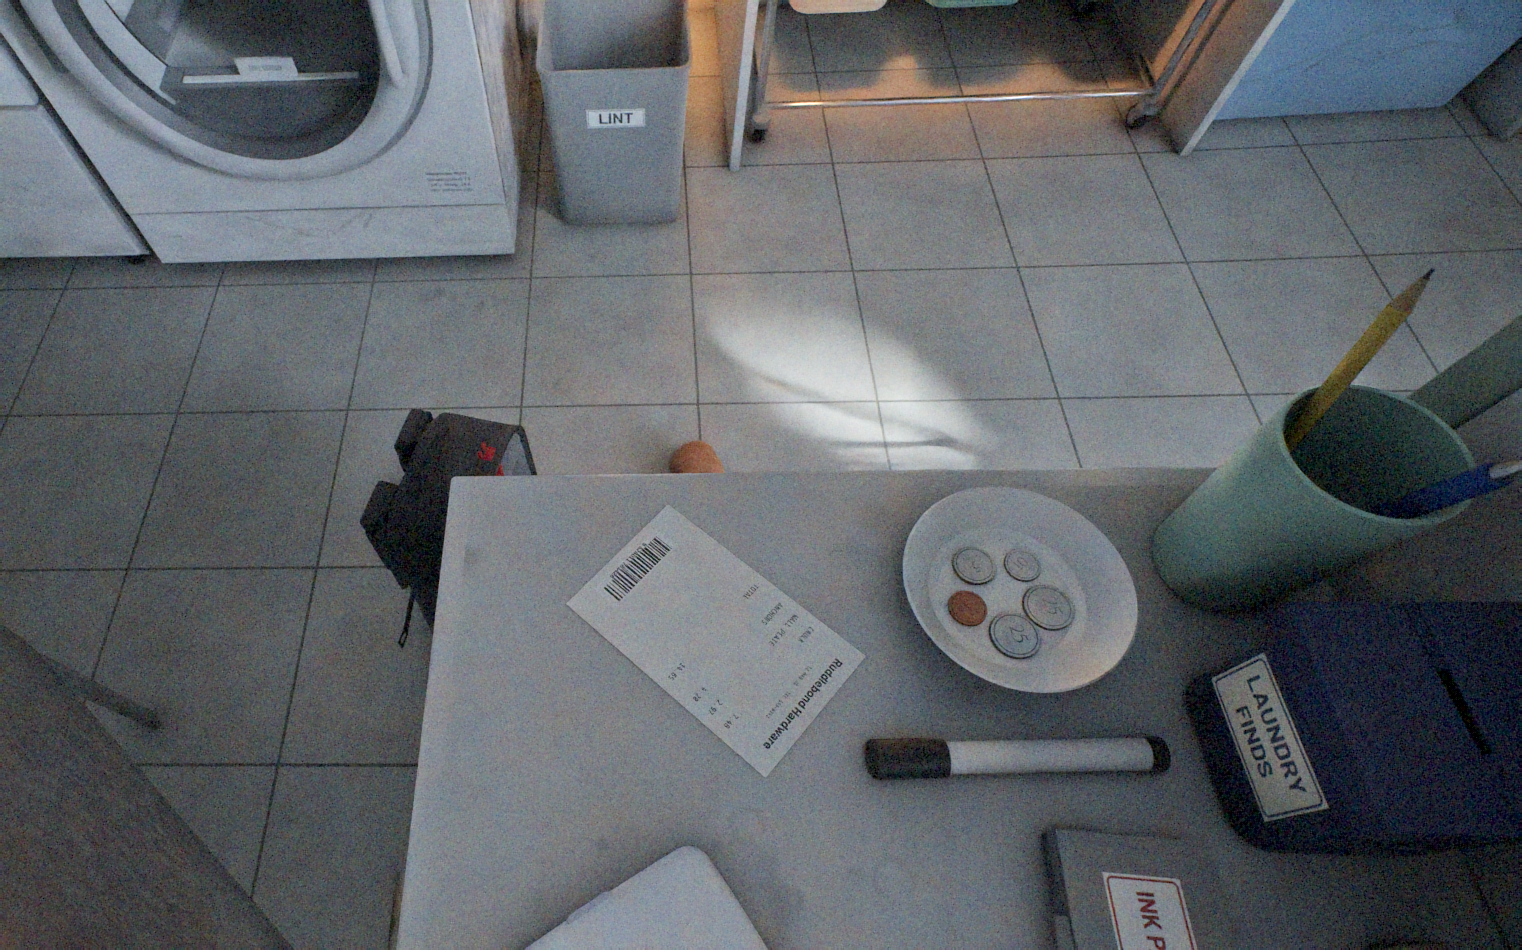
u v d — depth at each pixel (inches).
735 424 55.01
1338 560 13.69
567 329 59.66
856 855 14.38
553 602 16.95
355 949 40.87
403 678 47.53
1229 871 14.02
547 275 62.34
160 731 46.66
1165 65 67.18
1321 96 65.39
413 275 62.97
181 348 60.45
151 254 65.35
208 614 50.03
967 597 16.32
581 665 16.28
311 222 59.45
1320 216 61.64
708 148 68.54
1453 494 12.16
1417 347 55.52
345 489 53.91
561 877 14.42
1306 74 63.66
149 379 59.16
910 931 13.78
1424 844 12.61
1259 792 13.47
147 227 60.06
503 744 15.59
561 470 53.87
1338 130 65.95
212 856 31.22
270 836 43.64
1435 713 11.78
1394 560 15.00
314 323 61.05
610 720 15.72
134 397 58.42
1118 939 13.06
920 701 15.63
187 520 53.31
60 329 61.87
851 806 14.77
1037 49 72.89
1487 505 13.44
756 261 62.10
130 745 46.35
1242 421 53.36
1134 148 66.20
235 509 53.55
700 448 50.58
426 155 54.33
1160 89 64.01
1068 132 67.50
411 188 56.65
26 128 53.12
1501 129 64.19
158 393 58.50
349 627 49.21
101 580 51.48
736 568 17.09
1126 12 72.44
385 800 44.27
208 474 54.97
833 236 63.01
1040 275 60.19
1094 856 13.65
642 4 57.78
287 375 58.77
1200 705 14.82
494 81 53.61
